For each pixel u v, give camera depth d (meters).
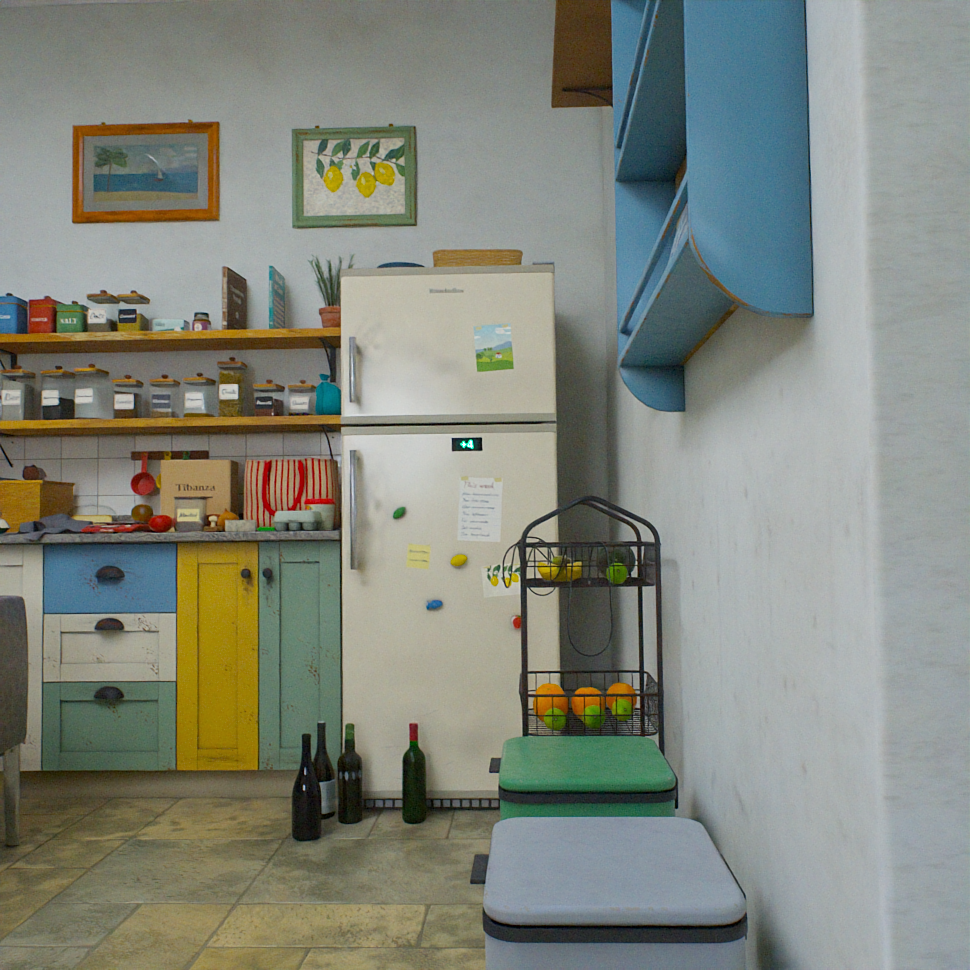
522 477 3.018
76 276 3.807
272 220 3.789
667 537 2.114
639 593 2.267
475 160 3.771
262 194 3.795
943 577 0.841
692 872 1.111
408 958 1.979
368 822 2.895
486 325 3.042
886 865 0.834
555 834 1.254
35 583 3.196
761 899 1.279
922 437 0.847
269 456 3.741
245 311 3.737
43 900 2.315
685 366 1.839
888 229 0.856
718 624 1.548
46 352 3.770
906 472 0.846
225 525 3.196
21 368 3.799
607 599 3.678
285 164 3.797
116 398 3.610
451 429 3.031
